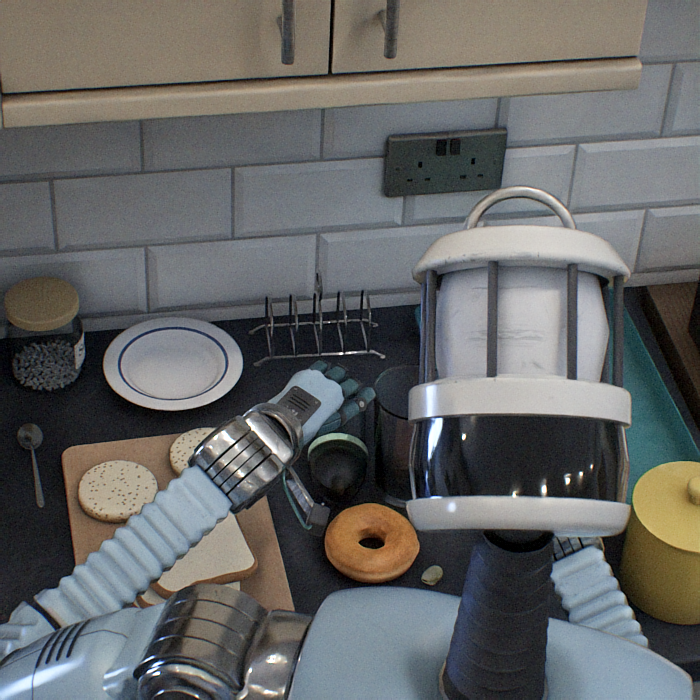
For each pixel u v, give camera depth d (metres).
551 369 1.088
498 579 1.128
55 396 2.117
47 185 2.061
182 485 1.576
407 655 1.231
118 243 2.133
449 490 1.078
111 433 2.073
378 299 2.262
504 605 1.137
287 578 1.917
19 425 2.076
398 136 2.096
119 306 2.194
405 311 2.266
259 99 1.624
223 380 2.125
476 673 1.183
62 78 1.585
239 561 1.856
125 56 1.582
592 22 1.649
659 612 1.888
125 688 1.313
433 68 1.659
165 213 2.114
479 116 2.105
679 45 2.090
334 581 1.917
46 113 1.593
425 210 2.183
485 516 1.061
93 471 1.977
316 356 2.174
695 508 1.850
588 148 2.168
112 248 2.139
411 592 1.292
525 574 1.120
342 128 2.080
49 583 1.896
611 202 2.228
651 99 2.134
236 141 2.065
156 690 1.289
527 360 1.085
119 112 1.606
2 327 2.182
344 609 1.274
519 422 1.065
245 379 2.155
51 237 2.111
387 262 2.226
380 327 2.240
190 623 1.302
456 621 1.198
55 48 1.564
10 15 1.535
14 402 2.105
